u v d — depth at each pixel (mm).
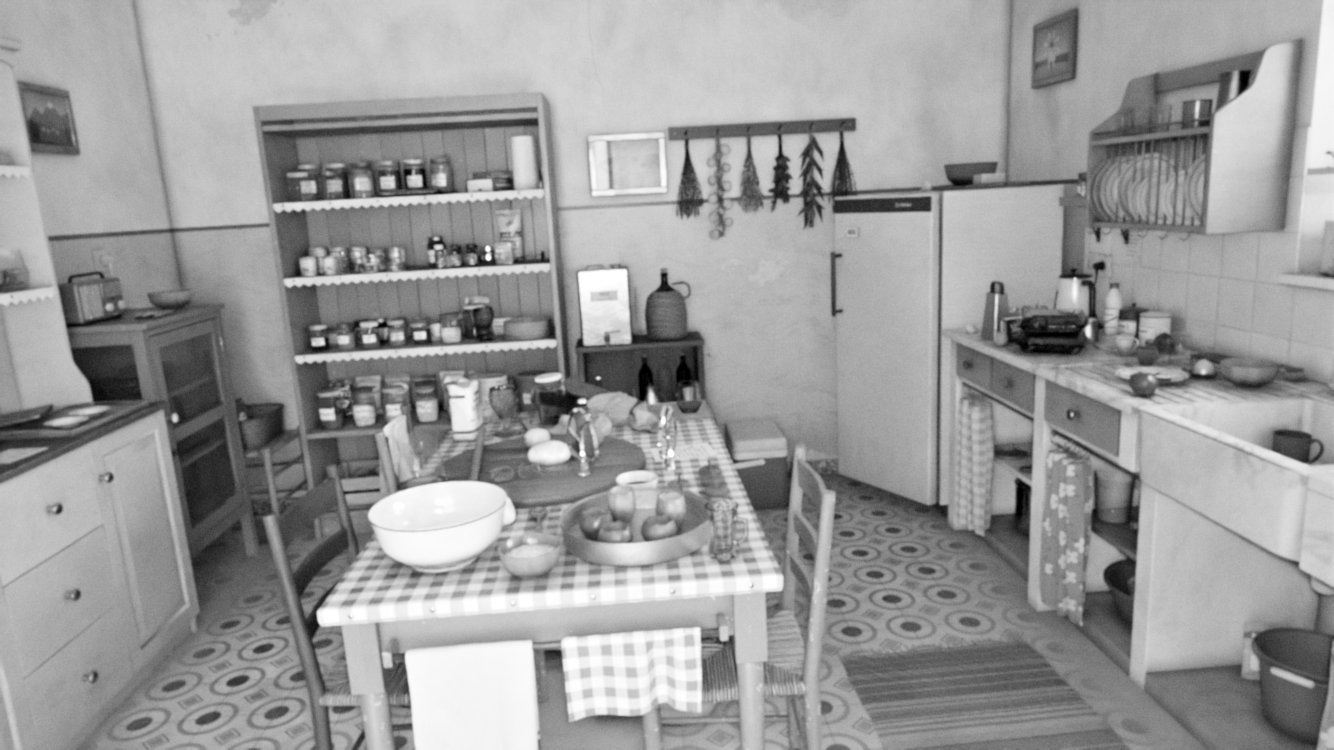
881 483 3912
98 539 2516
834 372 4282
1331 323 2277
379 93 3888
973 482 3350
